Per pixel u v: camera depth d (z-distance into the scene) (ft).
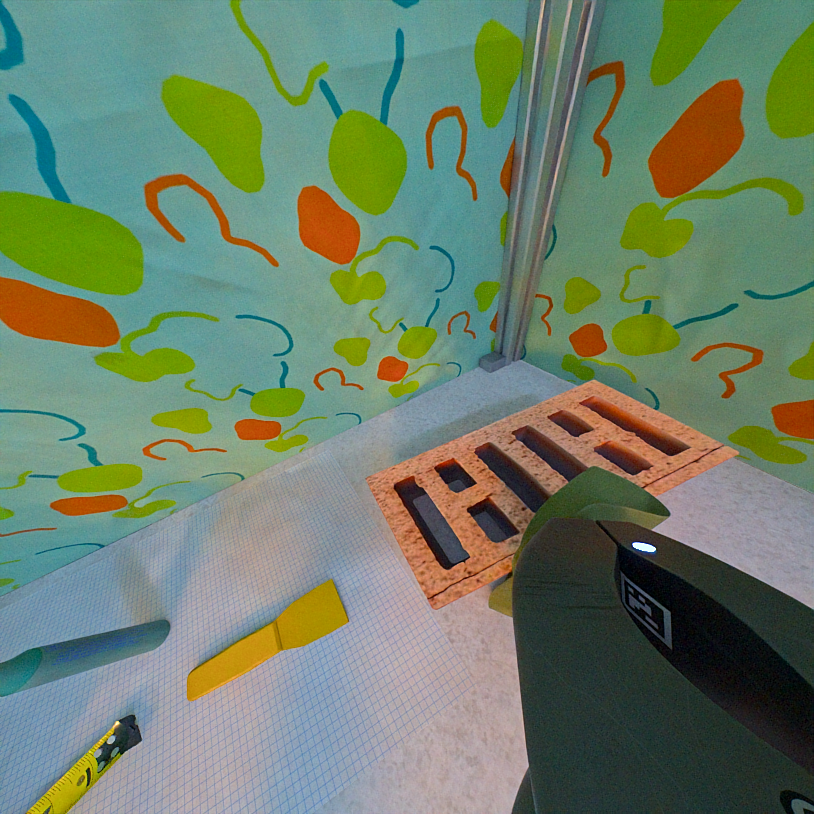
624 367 0.921
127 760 0.615
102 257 0.467
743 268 0.554
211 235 0.513
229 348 0.691
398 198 0.619
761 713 0.174
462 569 0.539
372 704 0.605
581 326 0.945
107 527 0.963
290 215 0.548
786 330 0.565
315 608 0.742
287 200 0.528
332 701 0.620
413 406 1.257
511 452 0.704
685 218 0.571
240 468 1.071
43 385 0.563
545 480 0.635
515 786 0.498
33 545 0.864
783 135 0.426
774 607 0.186
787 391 0.630
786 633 0.167
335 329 0.800
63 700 0.716
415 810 0.500
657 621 0.253
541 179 0.662
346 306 0.761
